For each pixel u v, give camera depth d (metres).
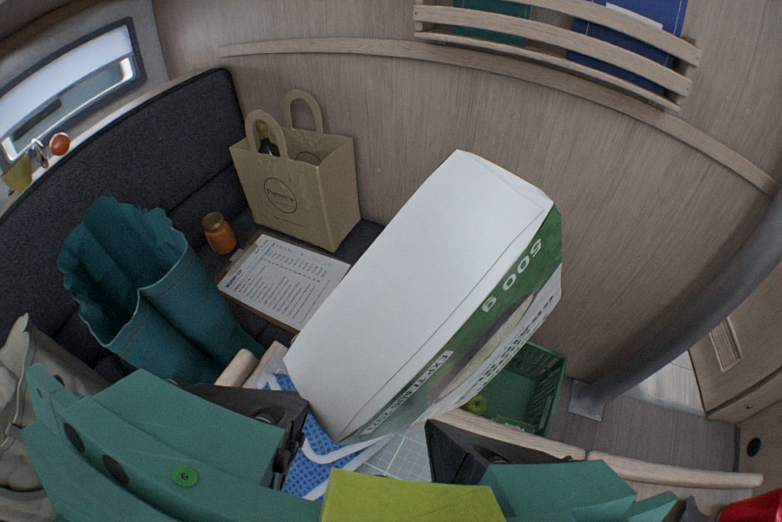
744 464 0.462
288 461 0.054
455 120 0.565
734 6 0.152
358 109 0.644
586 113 0.432
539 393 0.870
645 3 0.235
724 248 0.407
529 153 0.538
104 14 0.475
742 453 0.512
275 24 0.559
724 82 0.247
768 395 0.475
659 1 0.220
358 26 0.501
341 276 0.717
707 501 0.143
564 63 0.353
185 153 0.667
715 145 0.315
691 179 0.385
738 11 0.152
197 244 0.796
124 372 0.513
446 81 0.516
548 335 0.867
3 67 0.222
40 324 0.354
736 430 0.626
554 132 0.486
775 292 0.509
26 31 0.236
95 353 0.510
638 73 0.296
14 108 0.319
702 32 0.223
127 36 0.590
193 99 0.629
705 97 0.286
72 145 0.460
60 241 0.396
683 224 0.444
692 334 0.460
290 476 0.214
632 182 0.462
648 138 0.395
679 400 0.822
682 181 0.399
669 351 0.526
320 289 0.691
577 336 0.808
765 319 0.542
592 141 0.458
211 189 0.791
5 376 0.194
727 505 0.117
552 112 0.463
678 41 0.229
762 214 0.310
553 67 0.409
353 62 0.565
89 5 0.397
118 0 0.489
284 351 0.320
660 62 0.281
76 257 0.401
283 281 0.703
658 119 0.358
